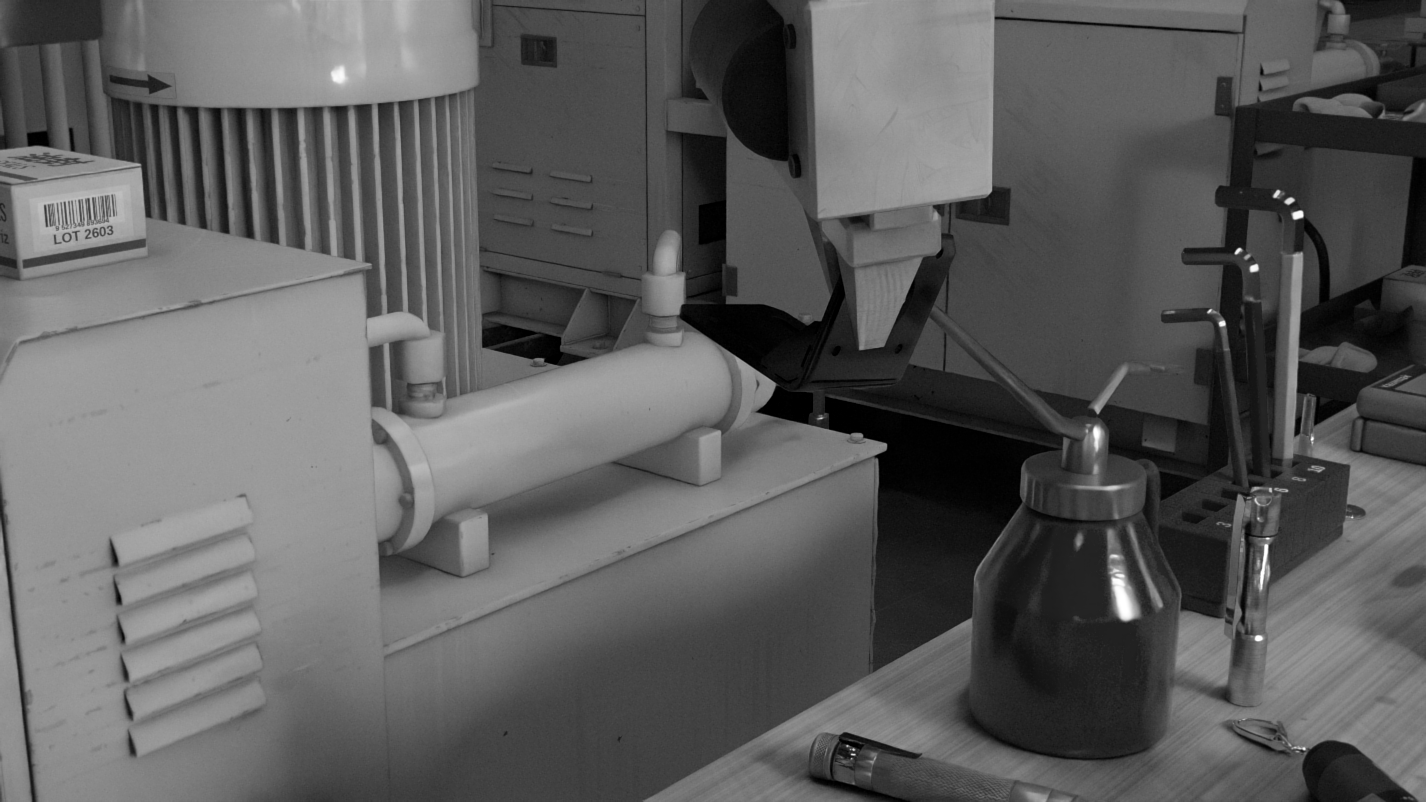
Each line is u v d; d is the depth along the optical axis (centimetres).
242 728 116.2
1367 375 243.1
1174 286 284.1
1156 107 279.7
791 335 56.4
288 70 150.4
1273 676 82.0
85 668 106.6
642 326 373.4
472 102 167.1
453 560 141.3
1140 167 283.5
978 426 326.3
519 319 401.1
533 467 146.5
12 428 100.2
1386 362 263.6
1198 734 76.5
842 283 50.9
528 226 388.4
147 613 108.8
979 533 334.4
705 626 158.3
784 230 330.6
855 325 50.8
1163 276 284.9
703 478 161.9
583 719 148.0
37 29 174.8
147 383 106.3
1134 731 74.4
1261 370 95.2
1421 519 101.5
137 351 105.4
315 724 120.9
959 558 322.5
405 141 158.5
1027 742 74.8
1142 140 282.3
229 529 111.8
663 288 159.7
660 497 159.2
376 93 153.7
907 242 47.6
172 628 109.9
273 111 151.7
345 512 119.6
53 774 106.2
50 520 103.1
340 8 150.8
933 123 45.5
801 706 172.0
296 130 153.0
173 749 112.4
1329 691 80.5
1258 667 78.5
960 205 305.9
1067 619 72.8
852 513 172.7
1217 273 279.0
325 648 120.3
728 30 46.9
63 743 106.3
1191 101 275.9
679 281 160.0
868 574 176.8
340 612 120.8
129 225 117.3
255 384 112.2
